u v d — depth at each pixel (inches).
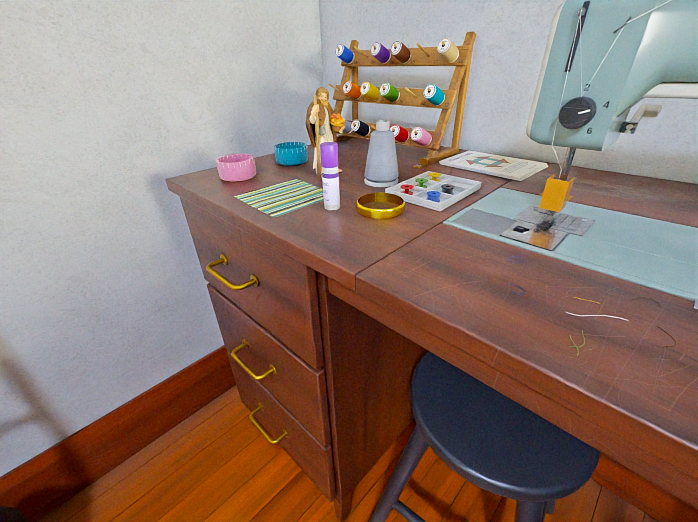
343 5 34.19
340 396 23.00
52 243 27.04
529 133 15.41
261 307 22.87
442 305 11.99
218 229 22.72
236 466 36.76
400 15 30.59
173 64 28.66
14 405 29.13
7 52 22.13
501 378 12.15
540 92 14.44
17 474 30.82
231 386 45.32
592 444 10.69
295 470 36.20
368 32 33.42
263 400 31.59
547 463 19.19
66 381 31.32
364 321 21.83
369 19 32.82
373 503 33.39
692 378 9.16
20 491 31.19
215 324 40.89
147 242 32.05
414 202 19.95
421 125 33.32
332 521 32.23
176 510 33.47
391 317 15.13
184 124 30.81
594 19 12.41
